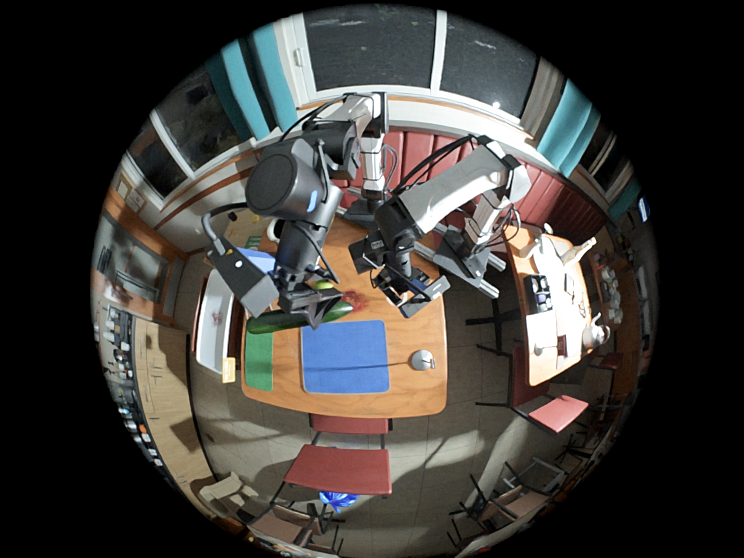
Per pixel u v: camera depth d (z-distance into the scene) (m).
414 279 0.394
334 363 0.524
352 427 0.692
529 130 0.452
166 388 0.642
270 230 0.541
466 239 0.483
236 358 0.743
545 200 0.799
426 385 0.498
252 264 0.122
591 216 0.683
